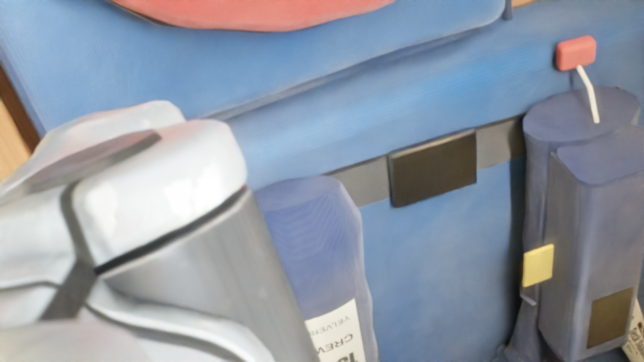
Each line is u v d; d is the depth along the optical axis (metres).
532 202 0.782
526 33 0.727
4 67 0.531
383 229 0.780
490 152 0.763
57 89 0.553
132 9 0.495
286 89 0.644
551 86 0.744
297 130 0.677
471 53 0.715
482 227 0.835
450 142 0.723
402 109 0.697
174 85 0.594
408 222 0.787
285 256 0.676
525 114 0.749
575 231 0.747
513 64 0.716
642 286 1.026
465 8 0.653
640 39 0.748
